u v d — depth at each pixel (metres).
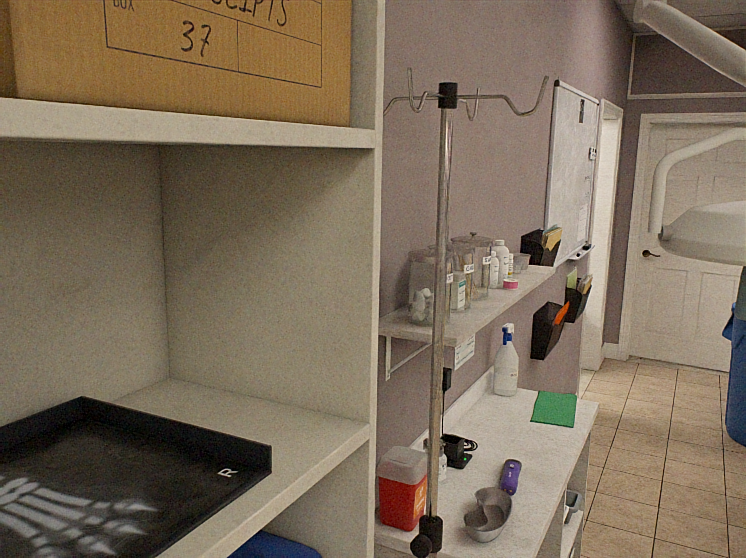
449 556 1.422
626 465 3.808
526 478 1.761
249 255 0.807
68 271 0.744
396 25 1.451
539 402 2.287
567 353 4.047
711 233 0.870
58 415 0.727
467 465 1.827
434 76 1.676
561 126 3.103
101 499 0.578
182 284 0.867
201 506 0.569
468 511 1.593
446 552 1.429
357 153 0.715
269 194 0.778
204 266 0.844
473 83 1.951
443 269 0.974
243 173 0.790
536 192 2.838
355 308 0.749
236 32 0.502
